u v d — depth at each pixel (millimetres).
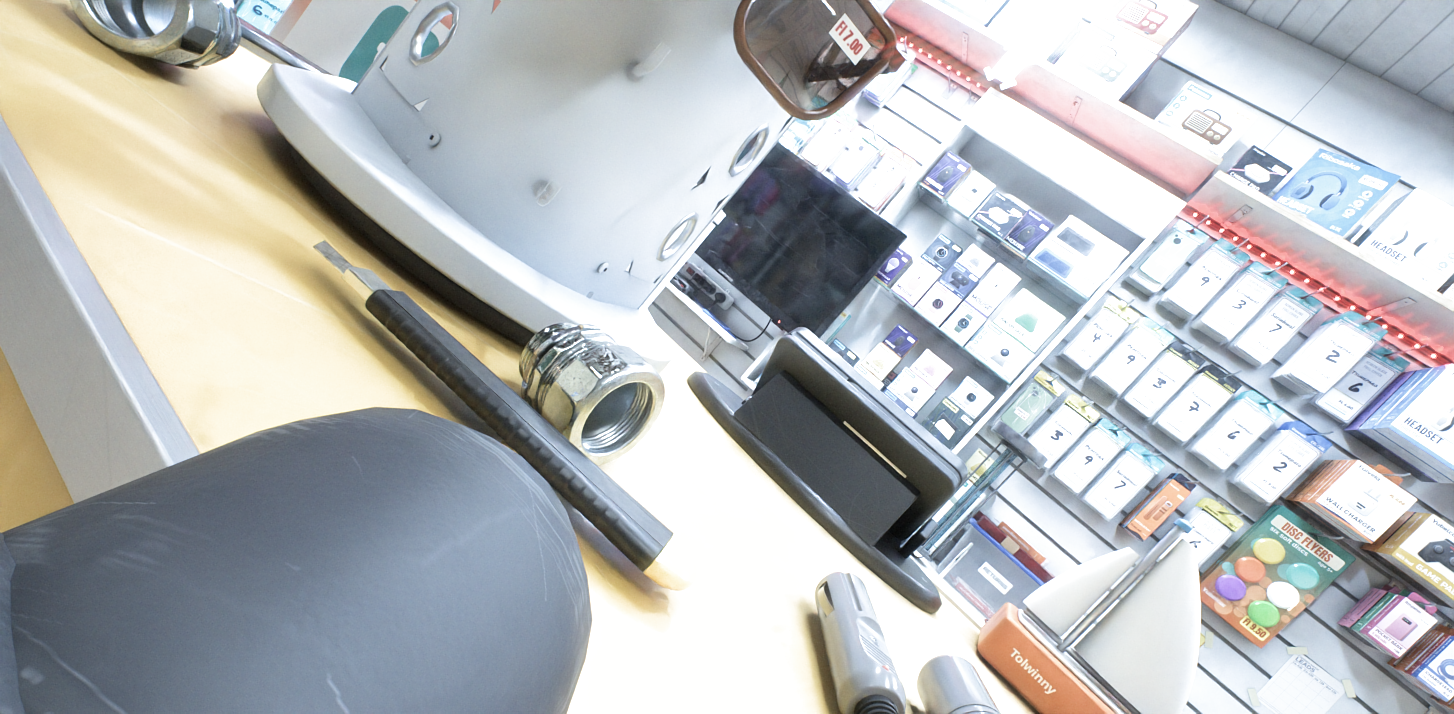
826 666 209
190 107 221
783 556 274
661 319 2455
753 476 354
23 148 136
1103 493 1831
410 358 182
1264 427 1720
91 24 210
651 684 136
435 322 181
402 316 172
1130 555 379
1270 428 1777
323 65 642
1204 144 1751
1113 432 1882
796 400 408
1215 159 1722
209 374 119
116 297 119
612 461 226
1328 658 1668
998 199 1972
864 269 2007
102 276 121
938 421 1937
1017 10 1964
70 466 103
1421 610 1516
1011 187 2108
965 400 1928
